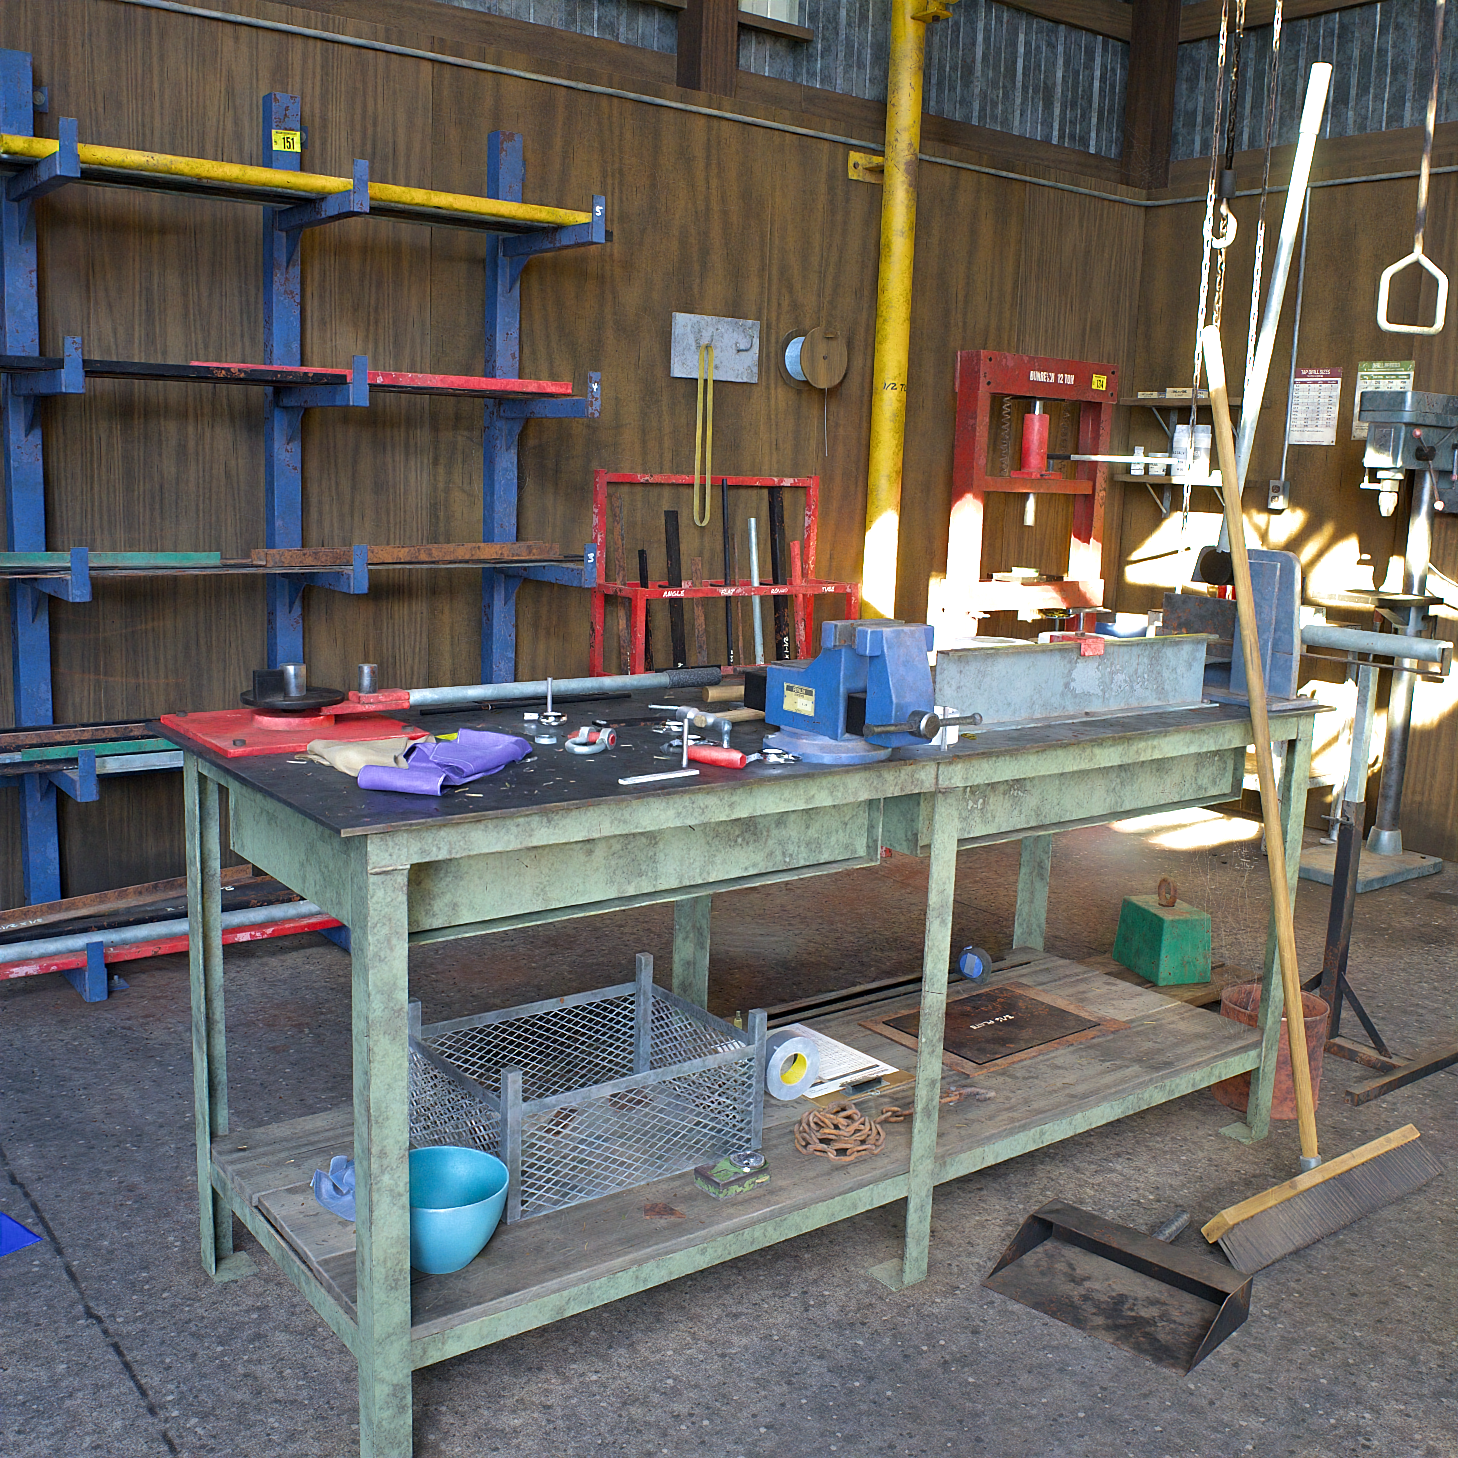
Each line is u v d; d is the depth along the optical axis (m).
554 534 4.674
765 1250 2.518
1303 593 5.569
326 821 1.706
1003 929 4.333
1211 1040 2.935
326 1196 2.171
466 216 3.933
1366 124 5.484
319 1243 2.062
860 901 4.558
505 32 4.455
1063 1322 2.330
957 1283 2.435
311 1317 2.265
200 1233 2.383
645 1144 2.395
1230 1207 2.485
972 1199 2.721
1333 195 5.415
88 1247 2.430
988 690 2.489
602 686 2.482
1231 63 5.911
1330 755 5.616
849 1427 2.055
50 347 3.713
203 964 2.265
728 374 4.941
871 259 5.252
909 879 4.818
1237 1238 2.471
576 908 2.058
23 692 3.739
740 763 2.070
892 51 4.952
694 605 4.983
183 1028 3.365
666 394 4.835
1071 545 5.765
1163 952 3.626
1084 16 5.895
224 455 4.021
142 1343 2.175
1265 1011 2.996
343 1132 2.402
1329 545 5.550
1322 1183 2.623
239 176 3.486
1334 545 5.534
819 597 5.366
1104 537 6.248
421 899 1.903
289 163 3.915
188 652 4.051
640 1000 2.619
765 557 5.189
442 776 1.840
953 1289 2.417
